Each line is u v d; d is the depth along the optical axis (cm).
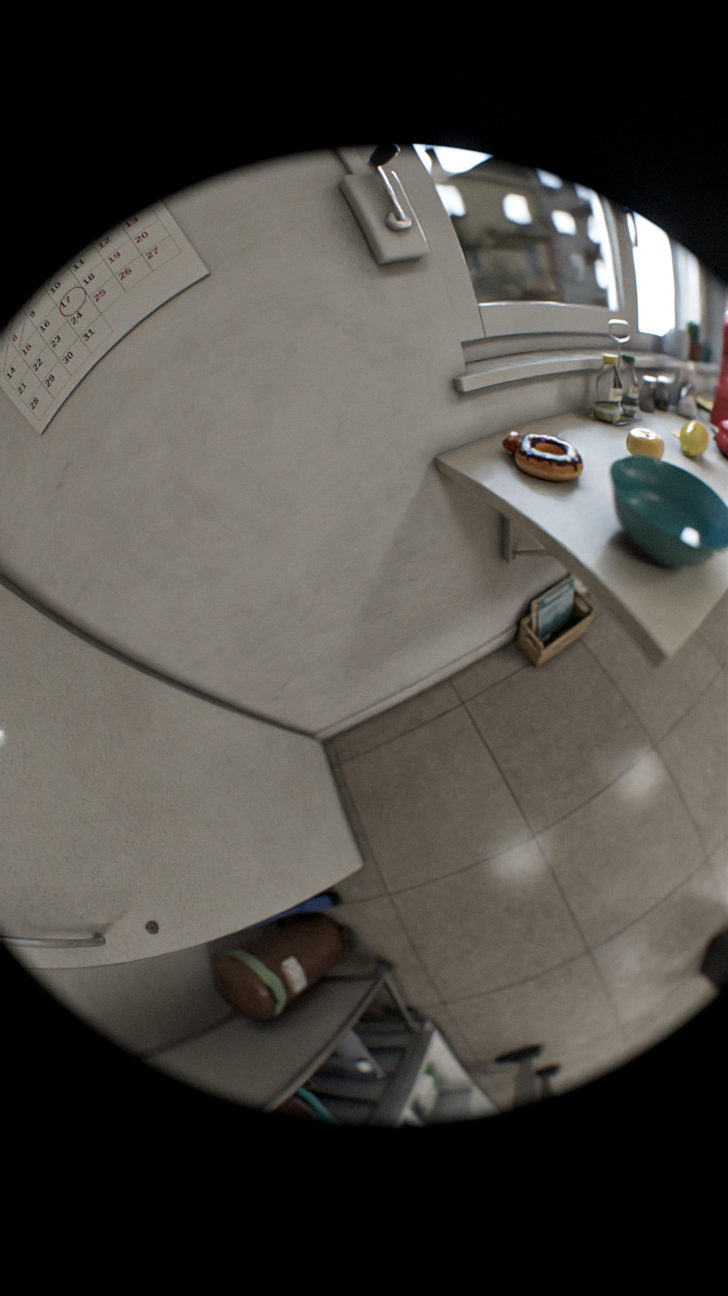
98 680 34.6
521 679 103.6
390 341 24.2
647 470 19.2
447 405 34.2
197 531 35.7
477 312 25.6
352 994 41.9
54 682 24.9
